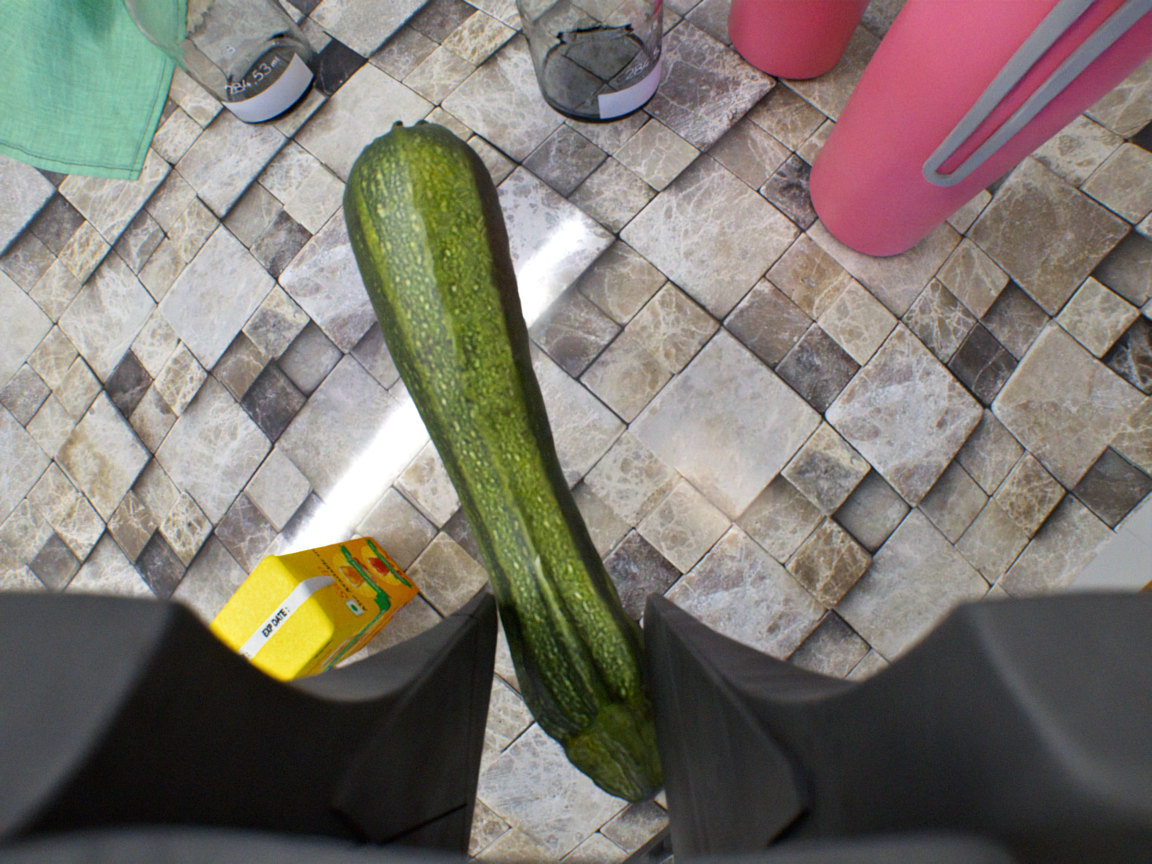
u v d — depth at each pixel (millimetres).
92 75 356
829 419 298
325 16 342
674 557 303
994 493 286
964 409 290
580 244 315
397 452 320
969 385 290
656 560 304
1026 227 290
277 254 334
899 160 205
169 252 345
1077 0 130
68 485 346
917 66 167
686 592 302
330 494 323
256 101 311
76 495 344
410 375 139
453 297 132
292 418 328
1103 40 135
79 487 344
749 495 301
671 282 310
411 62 333
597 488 309
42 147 360
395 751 62
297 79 317
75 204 356
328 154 335
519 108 323
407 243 130
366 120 333
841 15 248
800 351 301
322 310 329
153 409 340
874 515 293
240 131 344
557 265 316
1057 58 142
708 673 80
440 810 81
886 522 292
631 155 315
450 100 328
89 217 354
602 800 300
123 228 350
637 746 120
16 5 365
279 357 330
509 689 308
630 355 310
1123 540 279
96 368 347
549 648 131
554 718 128
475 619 111
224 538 330
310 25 343
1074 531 280
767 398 302
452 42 330
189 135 348
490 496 138
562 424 312
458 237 133
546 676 129
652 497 306
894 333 296
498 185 322
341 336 327
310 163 336
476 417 135
